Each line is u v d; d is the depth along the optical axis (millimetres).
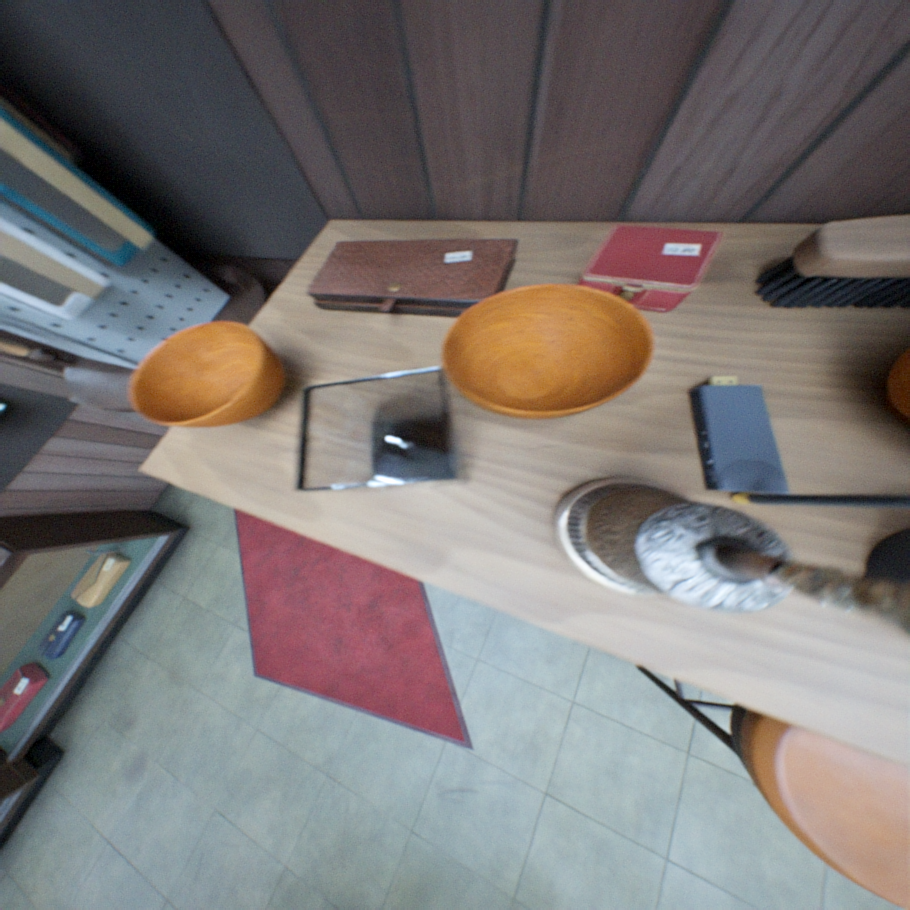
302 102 205
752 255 190
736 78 144
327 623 961
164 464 225
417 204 258
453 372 155
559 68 156
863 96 139
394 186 247
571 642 823
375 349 225
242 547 1117
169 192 323
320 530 182
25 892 865
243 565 1092
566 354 175
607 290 185
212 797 858
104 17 186
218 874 794
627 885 650
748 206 193
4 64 233
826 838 360
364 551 172
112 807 899
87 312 283
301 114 212
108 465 1067
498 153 203
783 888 609
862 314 164
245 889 772
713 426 149
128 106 239
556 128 181
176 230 389
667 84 151
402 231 268
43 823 920
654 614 135
